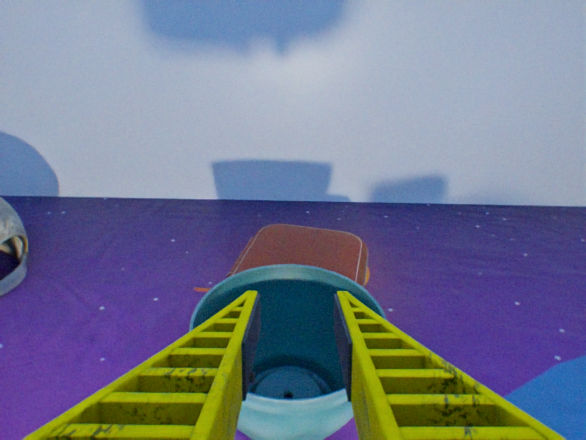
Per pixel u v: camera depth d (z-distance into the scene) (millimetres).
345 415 306
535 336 489
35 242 646
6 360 433
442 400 84
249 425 300
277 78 709
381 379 94
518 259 642
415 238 692
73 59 689
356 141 760
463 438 72
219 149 763
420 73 709
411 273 600
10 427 365
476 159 780
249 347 124
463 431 74
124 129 743
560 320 516
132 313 506
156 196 803
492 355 460
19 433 361
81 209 752
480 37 685
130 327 484
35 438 71
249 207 779
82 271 581
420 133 756
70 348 452
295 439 305
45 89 710
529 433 73
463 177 796
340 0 657
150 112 731
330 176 790
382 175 791
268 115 737
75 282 557
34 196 796
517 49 694
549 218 774
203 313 362
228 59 694
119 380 91
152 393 86
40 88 709
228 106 728
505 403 82
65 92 713
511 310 531
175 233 684
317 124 745
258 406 281
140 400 84
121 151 761
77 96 716
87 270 583
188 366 106
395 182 798
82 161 769
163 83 709
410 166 784
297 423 289
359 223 734
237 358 106
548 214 789
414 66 703
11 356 439
